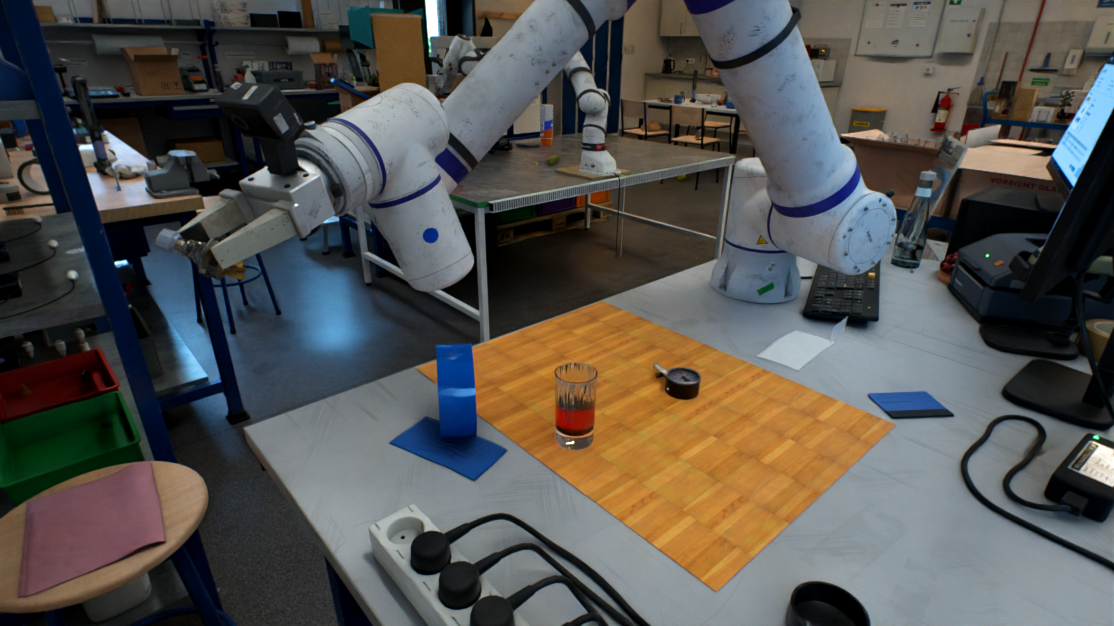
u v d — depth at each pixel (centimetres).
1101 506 71.1
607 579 63.5
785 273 131.6
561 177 298.5
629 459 81.6
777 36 87.9
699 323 121.8
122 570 91.7
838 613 59.5
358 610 104.3
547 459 81.4
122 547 94.9
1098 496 71.1
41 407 138.6
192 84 545.9
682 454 82.7
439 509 72.6
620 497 74.7
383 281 372.1
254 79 572.1
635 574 64.1
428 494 75.0
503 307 338.0
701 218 515.1
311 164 65.5
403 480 77.3
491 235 439.7
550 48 90.1
